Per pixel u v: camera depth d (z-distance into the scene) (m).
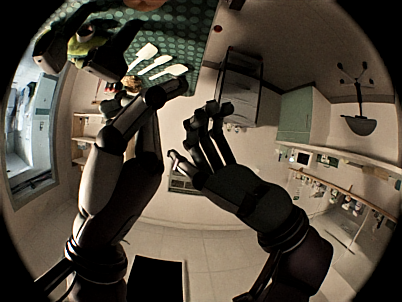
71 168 1.313
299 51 0.600
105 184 0.057
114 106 0.095
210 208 1.722
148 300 0.515
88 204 0.052
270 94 1.484
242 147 1.590
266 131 1.589
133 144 1.344
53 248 0.402
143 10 0.073
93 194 0.053
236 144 1.572
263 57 0.938
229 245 1.505
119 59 0.150
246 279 0.911
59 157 1.106
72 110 1.138
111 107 0.094
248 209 0.106
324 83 0.799
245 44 0.826
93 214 0.055
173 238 1.489
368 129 0.333
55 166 1.015
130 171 0.069
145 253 1.104
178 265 1.031
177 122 1.427
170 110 1.386
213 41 0.890
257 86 1.016
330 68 0.526
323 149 0.801
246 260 1.218
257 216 0.101
